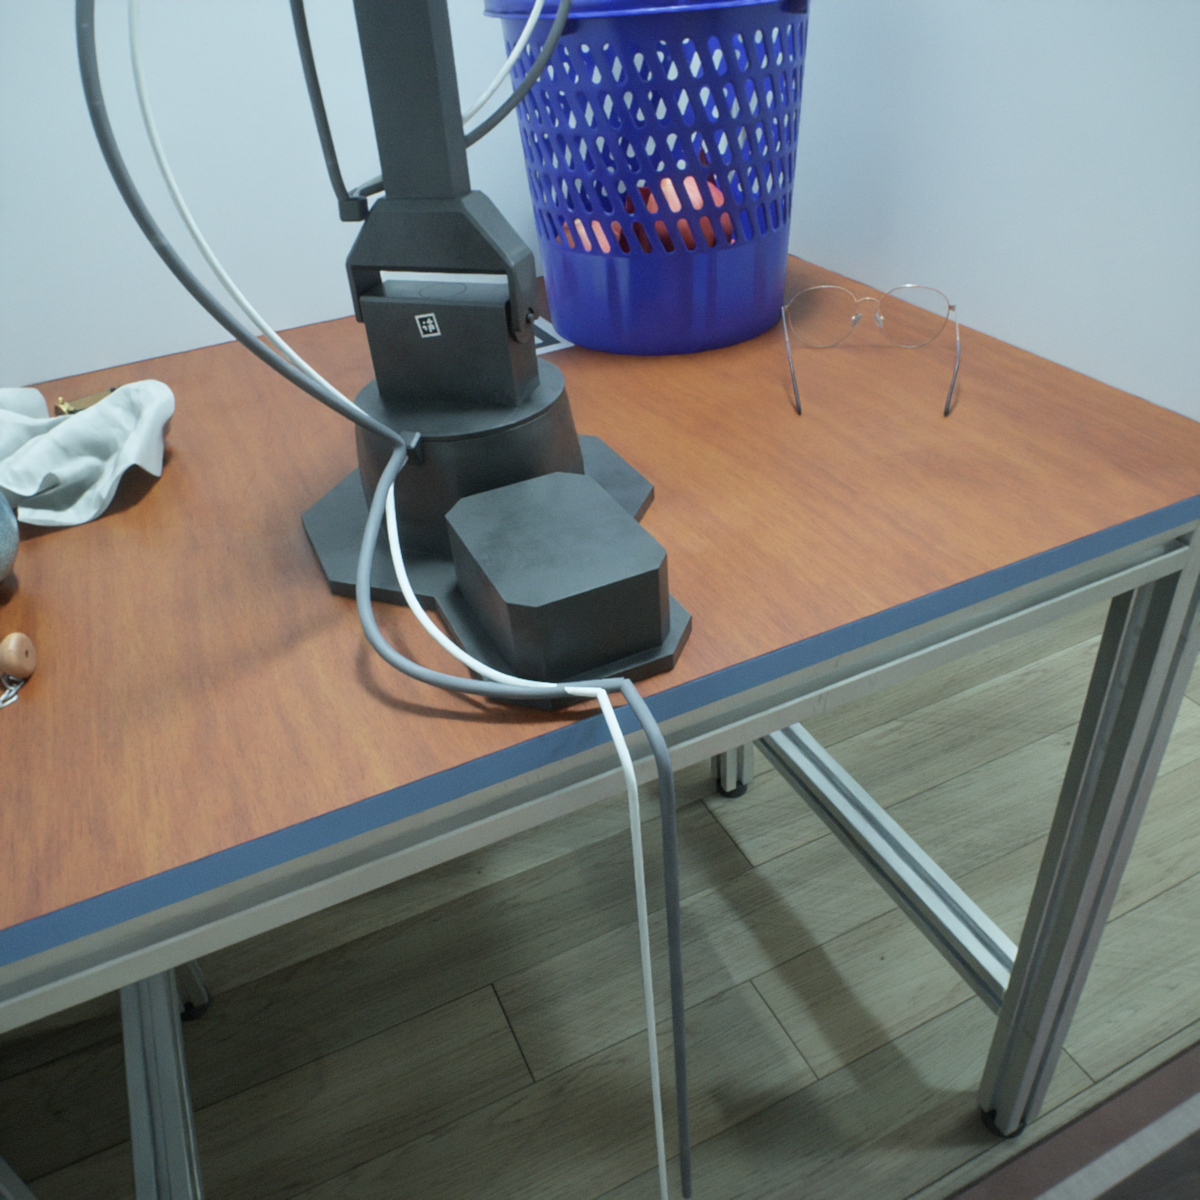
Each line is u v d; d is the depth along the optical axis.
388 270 0.536
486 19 0.887
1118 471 0.616
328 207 0.909
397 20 0.465
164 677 0.509
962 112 0.768
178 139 0.831
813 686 0.545
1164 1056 1.131
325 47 0.844
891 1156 1.065
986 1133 1.077
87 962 0.427
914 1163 1.057
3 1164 0.514
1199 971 1.216
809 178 0.967
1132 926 1.277
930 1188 1.034
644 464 0.666
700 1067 1.164
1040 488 0.605
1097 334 0.716
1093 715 0.755
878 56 0.831
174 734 0.471
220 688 0.498
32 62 0.763
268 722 0.474
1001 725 1.601
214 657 0.520
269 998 1.279
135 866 0.405
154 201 0.847
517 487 0.536
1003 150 0.743
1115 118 0.651
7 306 0.837
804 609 0.519
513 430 0.539
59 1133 1.145
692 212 0.754
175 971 1.208
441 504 0.549
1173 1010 1.177
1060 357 0.754
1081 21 0.651
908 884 1.086
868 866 1.155
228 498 0.668
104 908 0.398
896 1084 1.130
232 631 0.538
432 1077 1.177
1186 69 0.597
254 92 0.838
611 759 0.509
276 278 0.920
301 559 0.596
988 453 0.646
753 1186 1.050
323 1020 1.248
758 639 0.501
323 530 0.604
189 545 0.619
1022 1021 0.979
